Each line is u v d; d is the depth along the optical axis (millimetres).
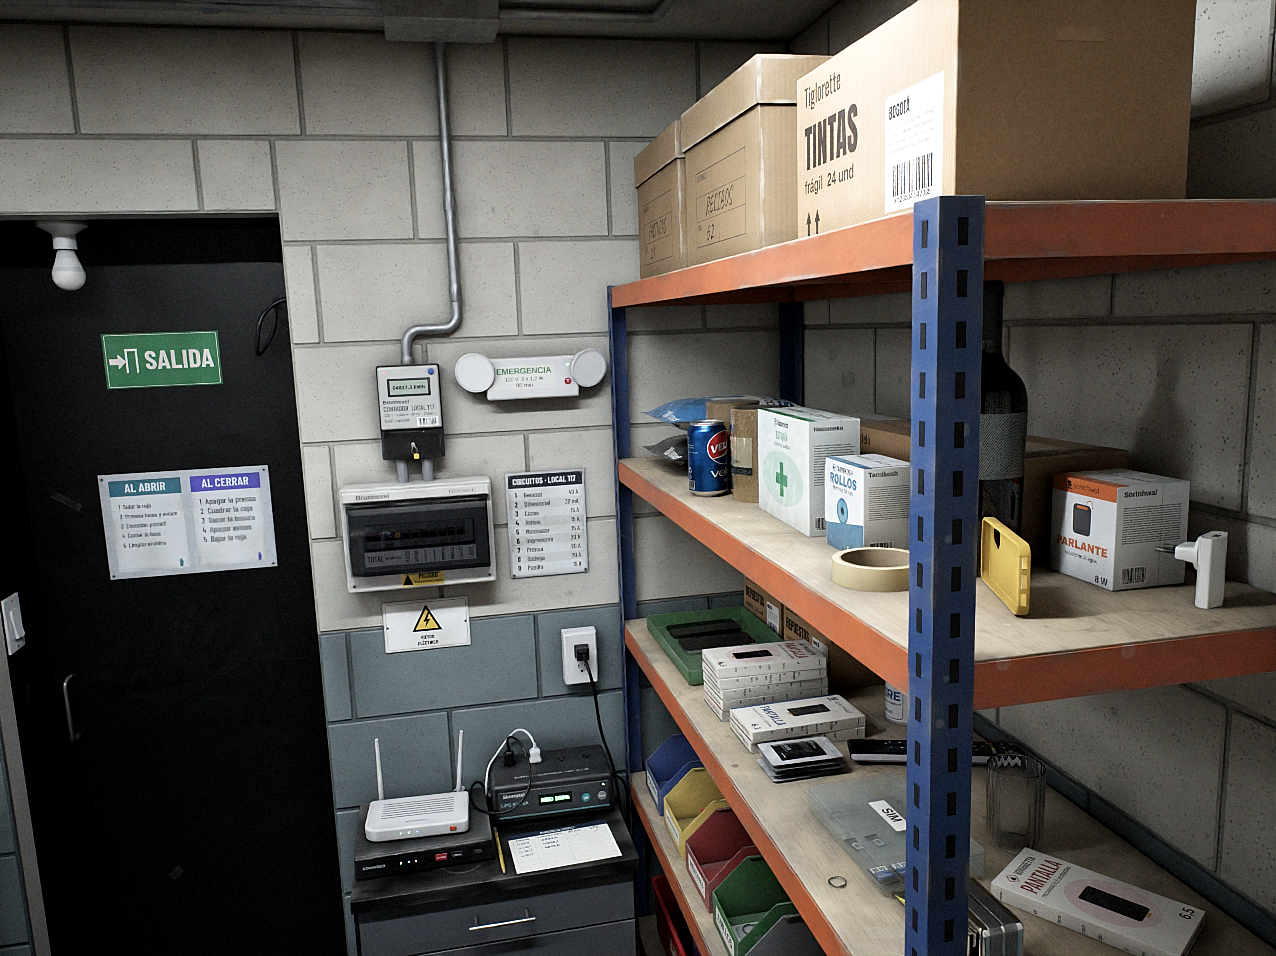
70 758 2156
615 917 1826
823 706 1465
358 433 1914
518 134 1892
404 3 1596
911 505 754
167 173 1770
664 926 2012
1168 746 1063
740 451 1444
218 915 2283
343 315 1874
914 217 719
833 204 1037
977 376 711
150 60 1736
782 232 1211
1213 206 735
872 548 1034
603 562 2065
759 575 1135
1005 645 785
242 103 1779
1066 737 1239
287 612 2210
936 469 715
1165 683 793
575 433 2008
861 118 961
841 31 1736
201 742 2213
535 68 1880
